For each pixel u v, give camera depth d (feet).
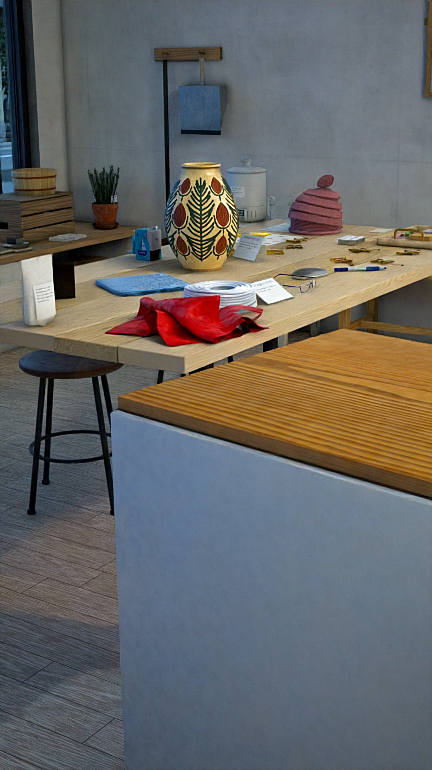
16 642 8.571
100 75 19.307
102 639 8.601
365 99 16.704
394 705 4.962
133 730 6.330
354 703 5.124
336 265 10.356
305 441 5.162
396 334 17.346
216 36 17.857
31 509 10.965
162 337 7.550
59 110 19.805
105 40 19.073
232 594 5.525
